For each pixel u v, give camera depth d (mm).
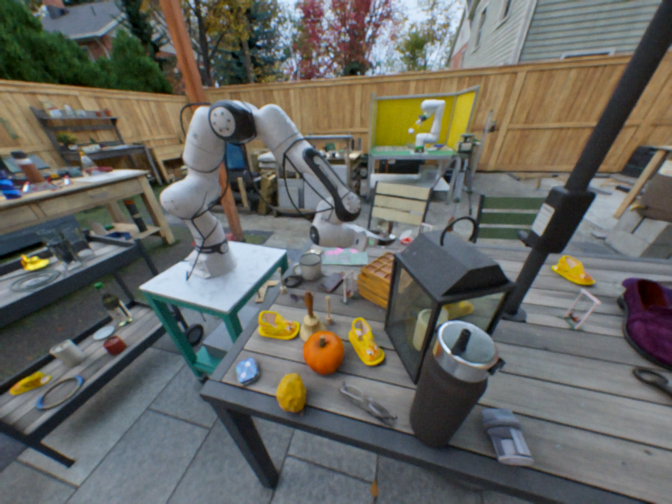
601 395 498
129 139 5012
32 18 4266
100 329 1338
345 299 759
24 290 885
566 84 4362
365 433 450
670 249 2023
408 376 544
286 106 5767
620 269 875
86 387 1007
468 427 453
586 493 374
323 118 5698
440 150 3581
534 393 504
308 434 1060
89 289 2044
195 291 864
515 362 567
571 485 382
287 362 585
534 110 4659
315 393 517
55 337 1595
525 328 654
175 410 1168
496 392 508
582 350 590
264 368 573
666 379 510
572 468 399
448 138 4045
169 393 1241
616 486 380
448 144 4045
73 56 4850
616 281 817
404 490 895
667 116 4265
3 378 1350
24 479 965
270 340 645
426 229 2883
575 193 490
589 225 2839
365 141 5731
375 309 734
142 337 1278
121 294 1969
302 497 887
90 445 1055
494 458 417
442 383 322
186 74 1744
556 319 678
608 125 435
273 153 685
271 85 5592
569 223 520
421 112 3969
